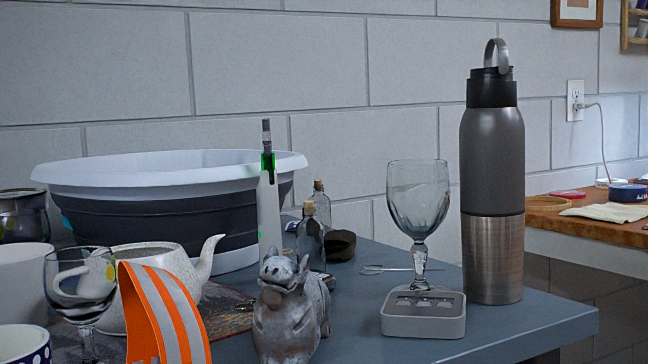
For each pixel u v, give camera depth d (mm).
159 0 1139
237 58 1228
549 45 1687
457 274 826
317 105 1332
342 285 800
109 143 1118
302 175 1329
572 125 1768
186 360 475
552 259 1779
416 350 588
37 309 671
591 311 673
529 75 1658
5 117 1028
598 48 1800
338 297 753
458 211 1573
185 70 1177
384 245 1002
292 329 533
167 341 469
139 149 1146
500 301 699
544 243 1454
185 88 1180
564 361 1852
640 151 1947
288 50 1284
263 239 808
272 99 1276
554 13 1670
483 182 683
